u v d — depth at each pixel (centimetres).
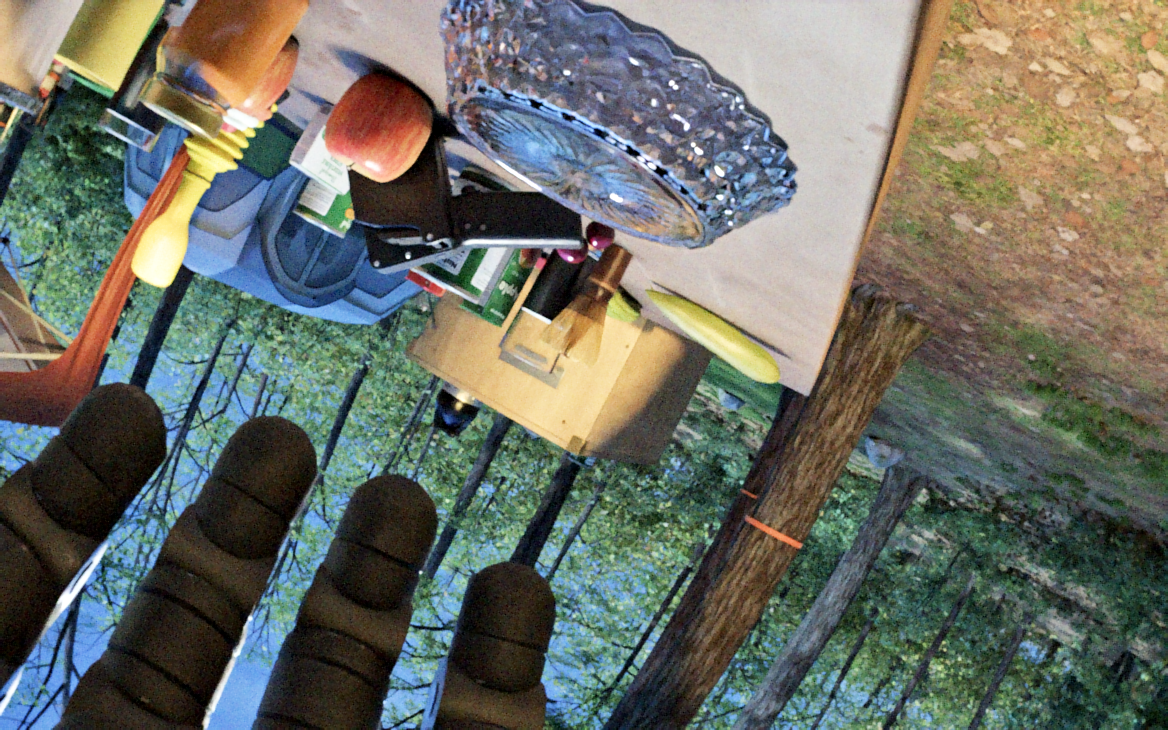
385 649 14.6
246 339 1543.6
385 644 14.7
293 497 14.2
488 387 127.8
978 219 182.0
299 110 73.7
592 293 64.9
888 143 22.9
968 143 148.9
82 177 1000.8
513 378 126.7
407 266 54.3
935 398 425.2
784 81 22.6
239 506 13.2
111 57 35.4
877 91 19.8
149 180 700.7
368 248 53.0
